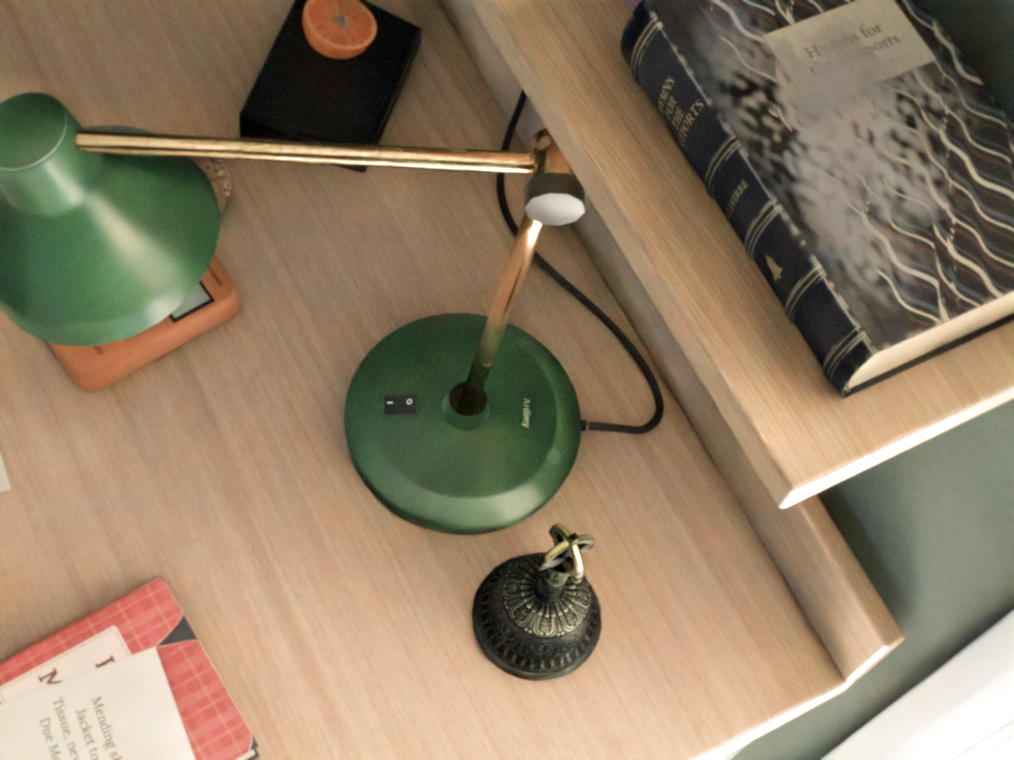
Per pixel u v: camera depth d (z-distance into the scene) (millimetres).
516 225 1288
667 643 1160
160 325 1191
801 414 719
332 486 1179
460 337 1212
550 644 1102
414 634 1139
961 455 967
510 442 1178
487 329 1062
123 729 1053
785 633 1174
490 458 1170
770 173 717
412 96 1336
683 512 1205
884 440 718
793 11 757
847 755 1259
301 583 1145
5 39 1310
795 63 743
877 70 748
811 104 735
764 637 1171
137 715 1058
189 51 1327
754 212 721
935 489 1010
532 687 1133
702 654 1159
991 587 994
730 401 724
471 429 1175
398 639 1136
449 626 1145
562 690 1135
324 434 1196
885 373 731
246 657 1117
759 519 1189
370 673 1123
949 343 742
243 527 1157
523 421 1187
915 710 1122
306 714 1105
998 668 997
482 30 1309
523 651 1115
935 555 1042
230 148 872
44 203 877
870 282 697
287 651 1122
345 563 1155
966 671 1035
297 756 1092
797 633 1175
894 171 724
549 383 1206
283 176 1287
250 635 1124
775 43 747
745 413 717
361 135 1278
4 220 906
